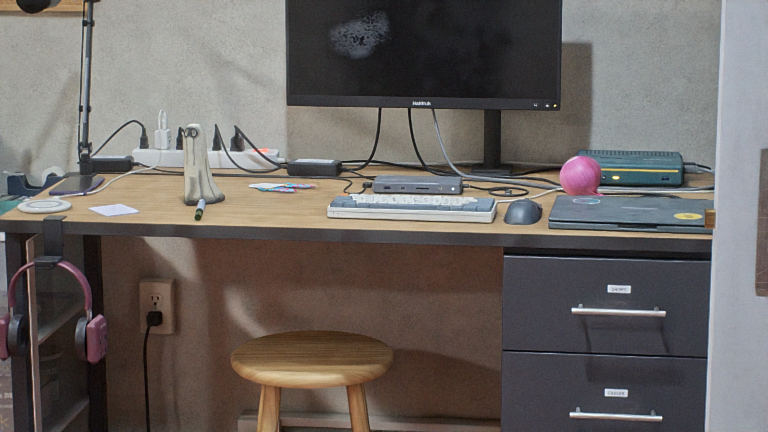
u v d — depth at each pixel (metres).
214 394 3.740
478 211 2.998
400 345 3.660
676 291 2.911
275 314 3.683
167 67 3.602
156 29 3.588
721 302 1.795
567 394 2.975
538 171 3.480
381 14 3.332
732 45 1.739
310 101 3.387
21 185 3.613
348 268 3.640
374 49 3.348
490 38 3.313
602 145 3.513
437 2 3.312
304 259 3.649
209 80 3.596
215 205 3.158
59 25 3.615
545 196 3.235
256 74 3.579
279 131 3.598
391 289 3.637
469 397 3.663
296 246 3.645
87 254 3.543
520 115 3.523
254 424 3.677
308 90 3.382
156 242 3.686
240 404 3.737
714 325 1.801
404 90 3.356
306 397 3.713
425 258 3.613
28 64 3.642
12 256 3.085
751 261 1.783
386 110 3.558
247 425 3.679
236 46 3.573
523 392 2.985
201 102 3.608
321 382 3.105
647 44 3.458
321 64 3.368
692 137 3.484
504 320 2.962
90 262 3.546
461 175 3.398
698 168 3.375
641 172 3.304
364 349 3.265
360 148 3.582
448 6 3.311
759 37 1.734
